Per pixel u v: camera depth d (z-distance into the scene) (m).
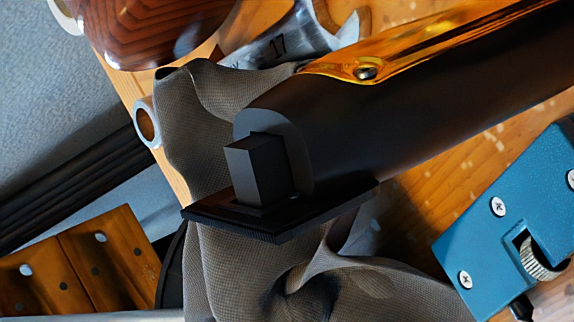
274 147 0.222
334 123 0.218
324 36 0.401
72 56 1.120
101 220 1.493
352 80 0.225
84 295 1.432
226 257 0.422
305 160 0.217
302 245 0.421
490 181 0.363
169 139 0.447
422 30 0.242
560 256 0.325
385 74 0.227
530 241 0.336
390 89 0.225
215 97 0.431
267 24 0.443
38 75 1.109
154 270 1.488
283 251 0.417
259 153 0.220
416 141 0.229
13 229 1.379
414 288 0.409
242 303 0.415
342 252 0.458
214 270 0.424
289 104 0.221
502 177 0.336
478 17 0.248
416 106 0.228
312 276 0.399
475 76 0.238
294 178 0.223
